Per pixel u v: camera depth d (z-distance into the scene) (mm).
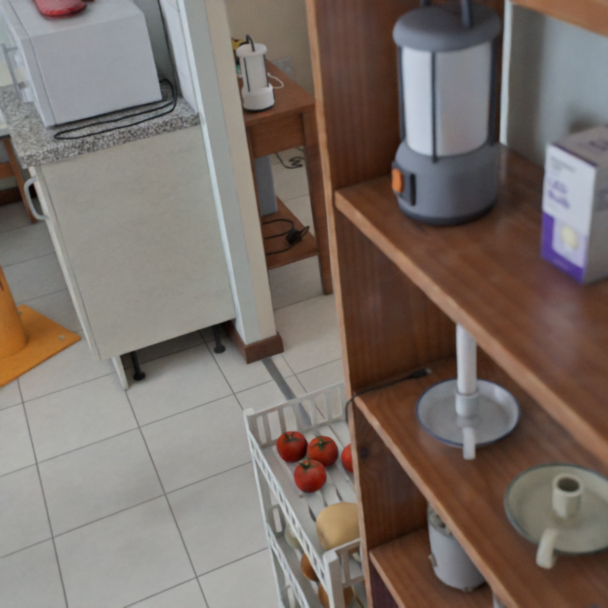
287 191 4117
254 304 2960
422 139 868
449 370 1179
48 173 2533
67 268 2706
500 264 833
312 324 3217
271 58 4471
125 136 2555
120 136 2550
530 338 736
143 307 2878
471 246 865
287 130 2952
